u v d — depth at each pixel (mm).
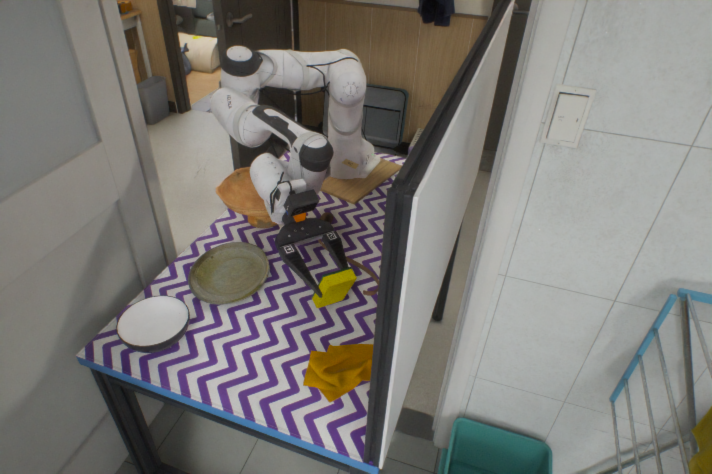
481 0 2713
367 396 998
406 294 627
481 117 1227
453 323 2149
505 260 1176
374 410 785
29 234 1075
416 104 3170
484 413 1524
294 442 934
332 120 1568
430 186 602
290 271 1295
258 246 1375
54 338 1225
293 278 1274
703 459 955
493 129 3054
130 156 1333
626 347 1208
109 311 1403
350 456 895
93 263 1302
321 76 1517
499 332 1313
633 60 854
